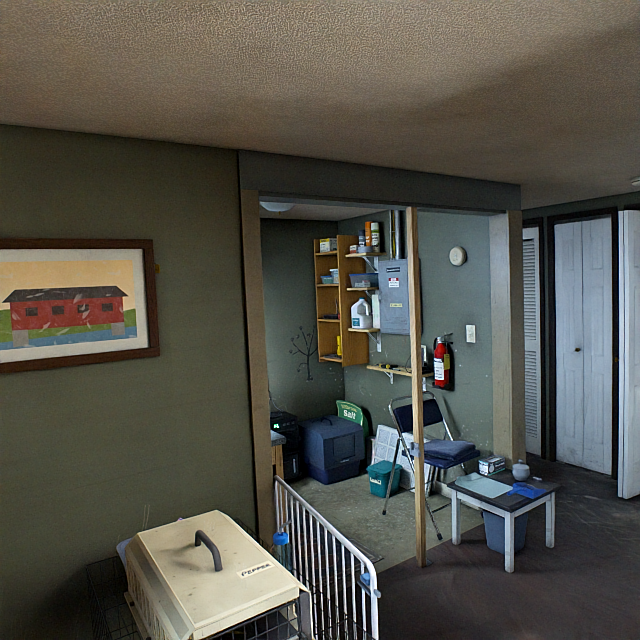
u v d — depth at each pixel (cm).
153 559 117.1
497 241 299.7
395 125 174.4
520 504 254.5
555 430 403.1
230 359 198.0
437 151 212.6
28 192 156.8
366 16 100.9
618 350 356.0
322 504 348.4
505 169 253.5
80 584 168.8
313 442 386.3
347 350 402.7
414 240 253.0
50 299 160.7
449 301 337.9
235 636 128.0
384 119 167.4
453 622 220.0
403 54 119.0
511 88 143.1
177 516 187.6
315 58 119.3
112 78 124.5
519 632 210.9
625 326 321.2
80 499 168.2
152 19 97.9
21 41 103.0
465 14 101.3
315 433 382.8
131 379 176.8
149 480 181.3
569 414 393.2
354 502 349.3
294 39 109.4
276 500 212.6
